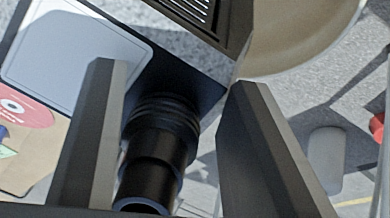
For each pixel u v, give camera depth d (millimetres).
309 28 241
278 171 76
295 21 255
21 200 3998
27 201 3978
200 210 3085
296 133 1929
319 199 71
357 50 1416
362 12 1282
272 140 85
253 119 92
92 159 67
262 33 269
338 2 220
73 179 62
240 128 95
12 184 944
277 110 97
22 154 772
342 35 210
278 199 71
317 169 1721
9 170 866
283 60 248
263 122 90
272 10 272
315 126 1847
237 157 94
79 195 59
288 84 1649
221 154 107
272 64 252
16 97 586
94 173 64
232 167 96
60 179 62
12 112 629
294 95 1698
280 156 80
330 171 1691
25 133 688
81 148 69
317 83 1604
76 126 74
